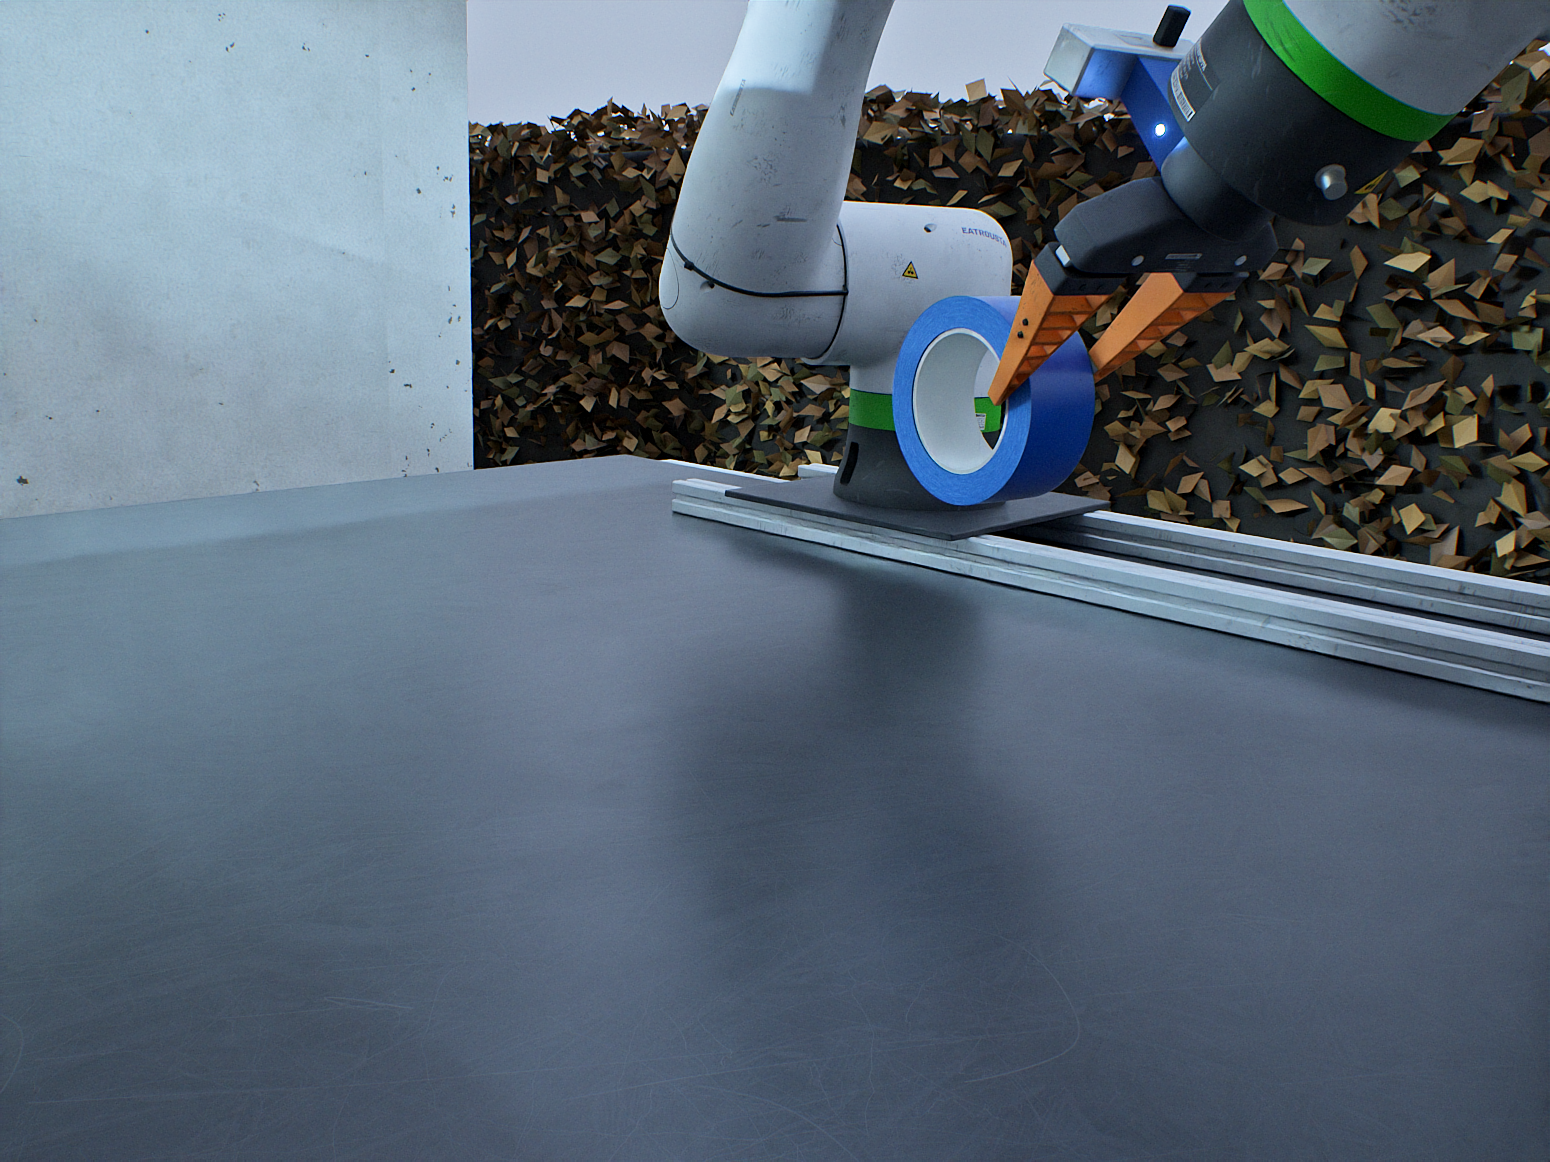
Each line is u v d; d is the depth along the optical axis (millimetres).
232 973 426
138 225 2205
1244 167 535
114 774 584
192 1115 354
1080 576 961
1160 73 607
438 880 496
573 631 839
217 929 453
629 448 4309
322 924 460
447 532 1129
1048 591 981
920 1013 418
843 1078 383
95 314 2181
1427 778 635
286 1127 351
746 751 641
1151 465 3156
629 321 4224
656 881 502
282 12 2317
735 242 972
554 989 424
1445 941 475
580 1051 391
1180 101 550
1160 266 608
